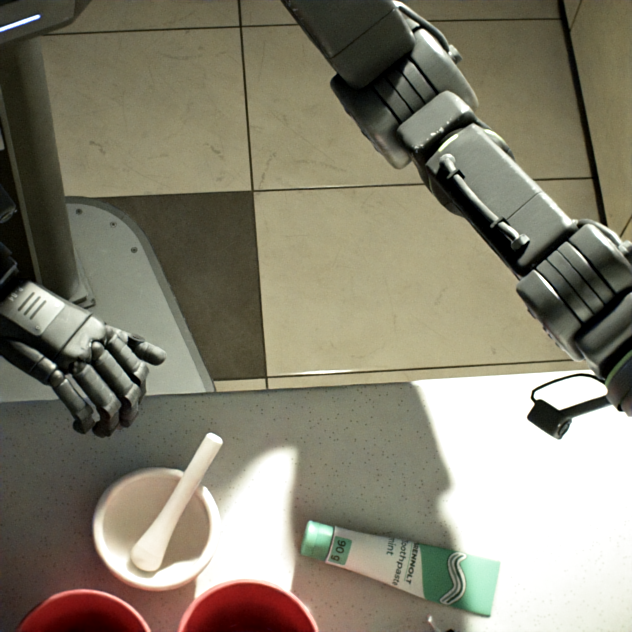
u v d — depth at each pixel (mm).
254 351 2192
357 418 1243
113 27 2417
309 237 2278
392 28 1126
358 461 1227
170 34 2418
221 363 2180
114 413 1033
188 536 1175
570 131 2392
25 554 1173
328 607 1172
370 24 1117
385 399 1252
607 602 1188
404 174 2336
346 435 1236
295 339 2204
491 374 2202
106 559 1130
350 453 1229
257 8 2452
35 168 1596
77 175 2296
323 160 2337
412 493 1218
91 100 2355
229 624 1141
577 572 1198
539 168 2359
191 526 1176
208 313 2212
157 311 1937
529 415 1000
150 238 2258
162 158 2318
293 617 1093
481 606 1178
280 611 1103
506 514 1215
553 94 2420
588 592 1191
